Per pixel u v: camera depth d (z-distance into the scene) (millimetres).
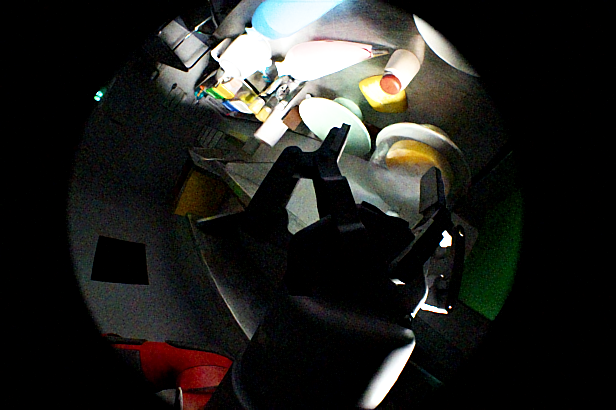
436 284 62
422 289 57
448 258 65
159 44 357
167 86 1237
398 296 57
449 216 68
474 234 319
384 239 68
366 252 58
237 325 388
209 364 99
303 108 445
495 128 104
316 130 556
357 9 103
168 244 1445
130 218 1207
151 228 1401
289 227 435
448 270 61
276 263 721
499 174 154
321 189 84
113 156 1150
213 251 633
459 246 62
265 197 77
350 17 128
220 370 97
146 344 91
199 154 1031
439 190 78
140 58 655
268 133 681
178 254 1380
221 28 249
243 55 277
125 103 925
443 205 78
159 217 1666
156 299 829
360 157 616
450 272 58
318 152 88
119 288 609
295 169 87
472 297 161
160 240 1388
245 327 389
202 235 674
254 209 75
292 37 242
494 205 219
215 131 1557
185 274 1211
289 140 874
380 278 61
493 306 88
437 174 84
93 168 938
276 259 726
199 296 1018
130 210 1284
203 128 1920
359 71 263
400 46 135
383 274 62
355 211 68
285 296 54
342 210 68
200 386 66
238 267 656
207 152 1070
